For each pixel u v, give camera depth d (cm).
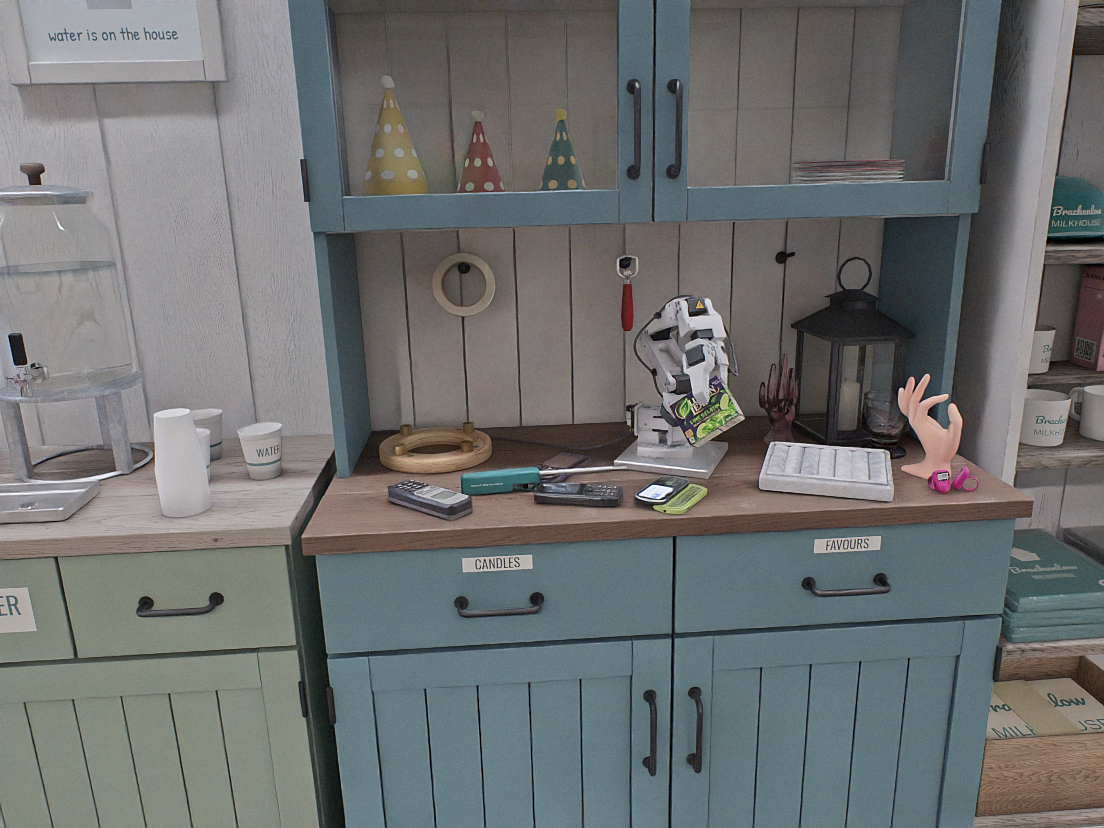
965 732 132.7
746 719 129.9
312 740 131.1
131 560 118.6
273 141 147.7
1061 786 159.1
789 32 146.2
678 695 127.0
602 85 146.4
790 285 158.6
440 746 127.3
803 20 145.8
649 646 124.3
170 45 141.5
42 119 144.1
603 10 143.1
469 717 126.3
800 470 128.4
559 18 143.0
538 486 125.5
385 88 132.0
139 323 154.6
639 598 122.0
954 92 125.3
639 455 138.7
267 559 120.0
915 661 129.2
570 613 121.9
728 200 125.9
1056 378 153.4
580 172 136.4
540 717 127.2
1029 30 125.7
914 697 131.0
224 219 150.7
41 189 128.0
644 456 138.4
